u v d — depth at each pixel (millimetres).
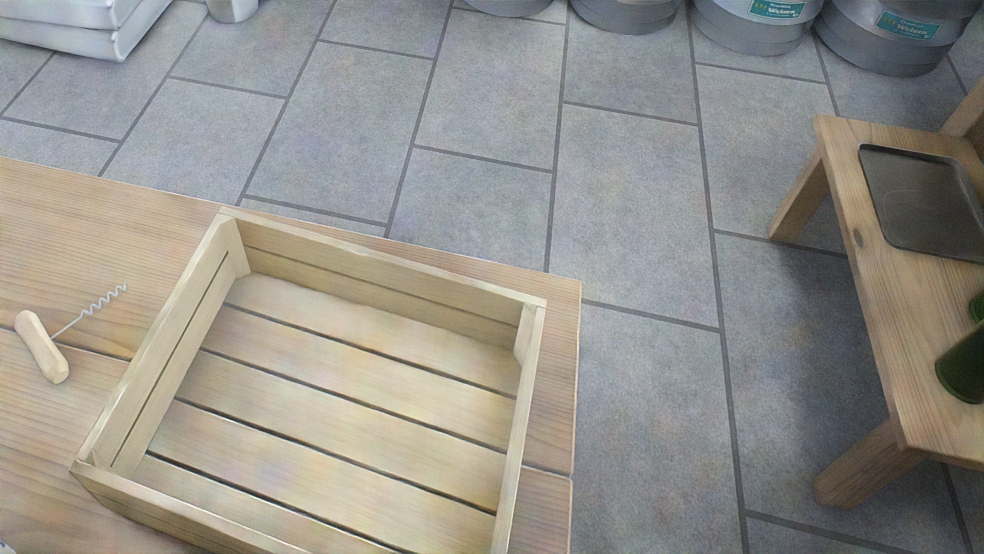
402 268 711
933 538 1275
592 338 1546
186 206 908
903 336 1159
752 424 1417
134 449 658
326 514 648
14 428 712
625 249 1708
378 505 653
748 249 1709
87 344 776
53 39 2164
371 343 766
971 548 1265
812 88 2111
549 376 752
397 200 1811
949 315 1186
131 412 639
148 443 683
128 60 2191
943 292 1216
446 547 630
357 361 751
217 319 785
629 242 1723
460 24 2323
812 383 1476
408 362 754
